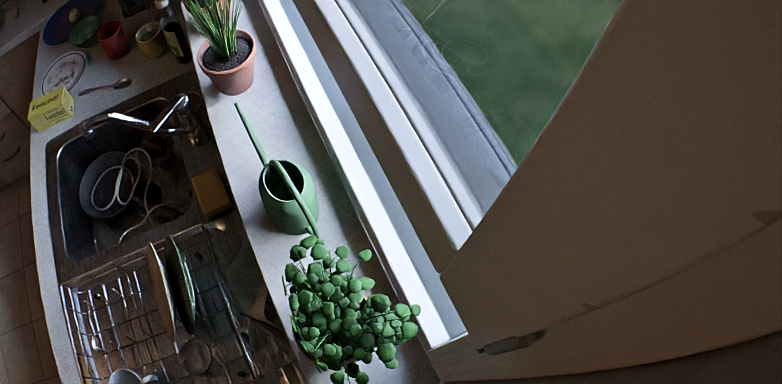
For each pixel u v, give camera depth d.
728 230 0.083
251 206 0.733
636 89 0.101
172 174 1.109
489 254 0.238
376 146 0.376
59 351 0.739
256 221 0.722
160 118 0.798
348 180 0.703
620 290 0.136
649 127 0.101
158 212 0.989
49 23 1.140
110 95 1.029
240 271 0.793
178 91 1.036
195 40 0.889
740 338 0.102
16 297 1.581
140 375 0.690
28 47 1.239
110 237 1.021
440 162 0.318
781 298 0.082
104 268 0.833
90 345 0.761
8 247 1.684
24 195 1.816
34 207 0.878
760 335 0.093
